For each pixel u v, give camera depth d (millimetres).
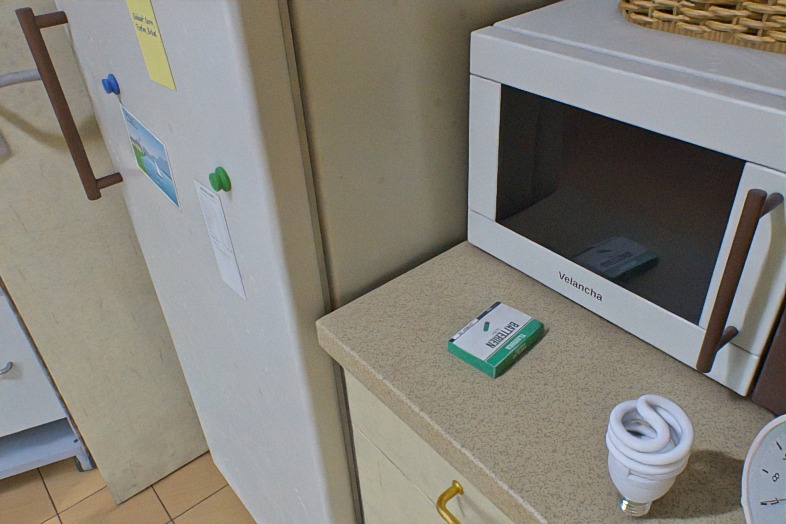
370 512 922
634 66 542
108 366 1396
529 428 575
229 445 1322
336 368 828
